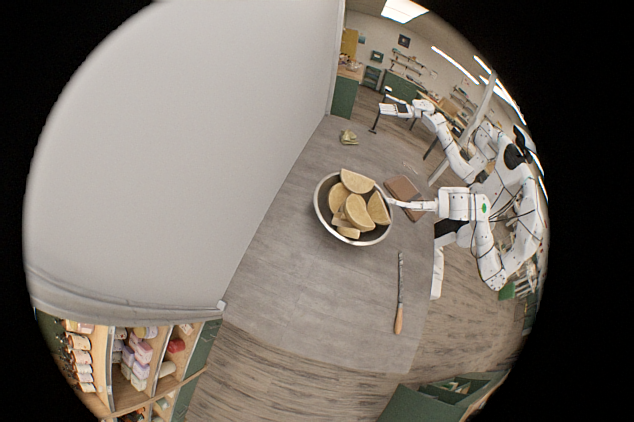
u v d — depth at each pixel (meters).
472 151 0.853
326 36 0.350
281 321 0.486
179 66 0.096
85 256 0.080
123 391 0.184
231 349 1.002
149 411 0.229
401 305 0.469
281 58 0.251
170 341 0.578
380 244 0.588
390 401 0.698
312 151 0.796
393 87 2.689
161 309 0.219
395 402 0.639
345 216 0.526
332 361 0.423
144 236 0.170
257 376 0.915
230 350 0.998
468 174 0.395
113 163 0.093
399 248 0.580
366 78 3.164
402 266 0.543
